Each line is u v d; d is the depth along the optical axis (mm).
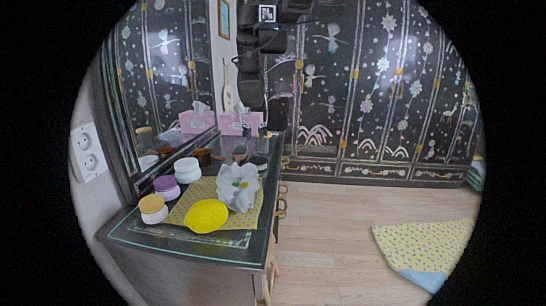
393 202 1624
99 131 394
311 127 1631
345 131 1620
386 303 828
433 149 1606
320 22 1286
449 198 1650
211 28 952
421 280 886
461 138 1528
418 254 1081
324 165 1776
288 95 1534
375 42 1303
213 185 580
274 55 1415
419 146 1611
